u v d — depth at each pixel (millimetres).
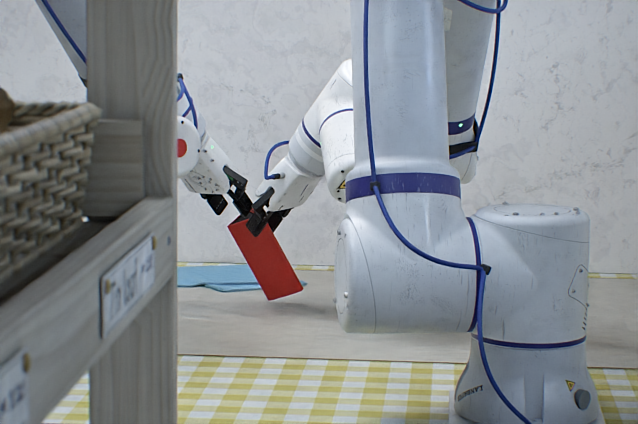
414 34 2234
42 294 826
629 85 3389
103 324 945
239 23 3434
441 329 2222
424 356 2657
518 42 3394
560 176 3427
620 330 2876
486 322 2214
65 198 1111
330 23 3419
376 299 2167
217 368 2562
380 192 2192
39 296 820
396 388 2452
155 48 1190
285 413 2303
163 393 1227
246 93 3454
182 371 2539
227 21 3435
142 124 1186
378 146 2217
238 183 2850
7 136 925
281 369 2561
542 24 3385
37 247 1042
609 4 3368
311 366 2583
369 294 2164
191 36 3446
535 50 3394
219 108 3463
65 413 2287
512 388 2208
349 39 3421
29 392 780
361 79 2250
